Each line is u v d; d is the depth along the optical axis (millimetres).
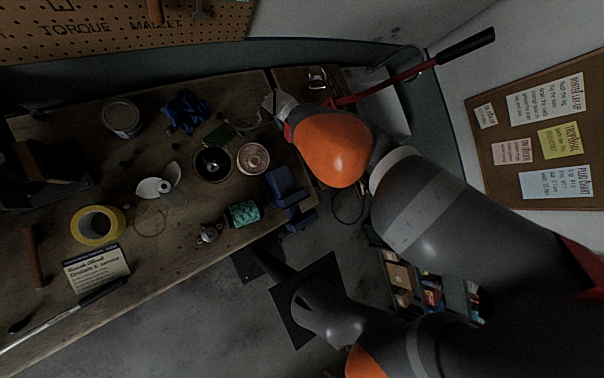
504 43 883
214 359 1315
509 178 1109
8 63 268
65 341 391
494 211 171
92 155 454
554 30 727
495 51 928
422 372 245
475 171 1281
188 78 602
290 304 685
